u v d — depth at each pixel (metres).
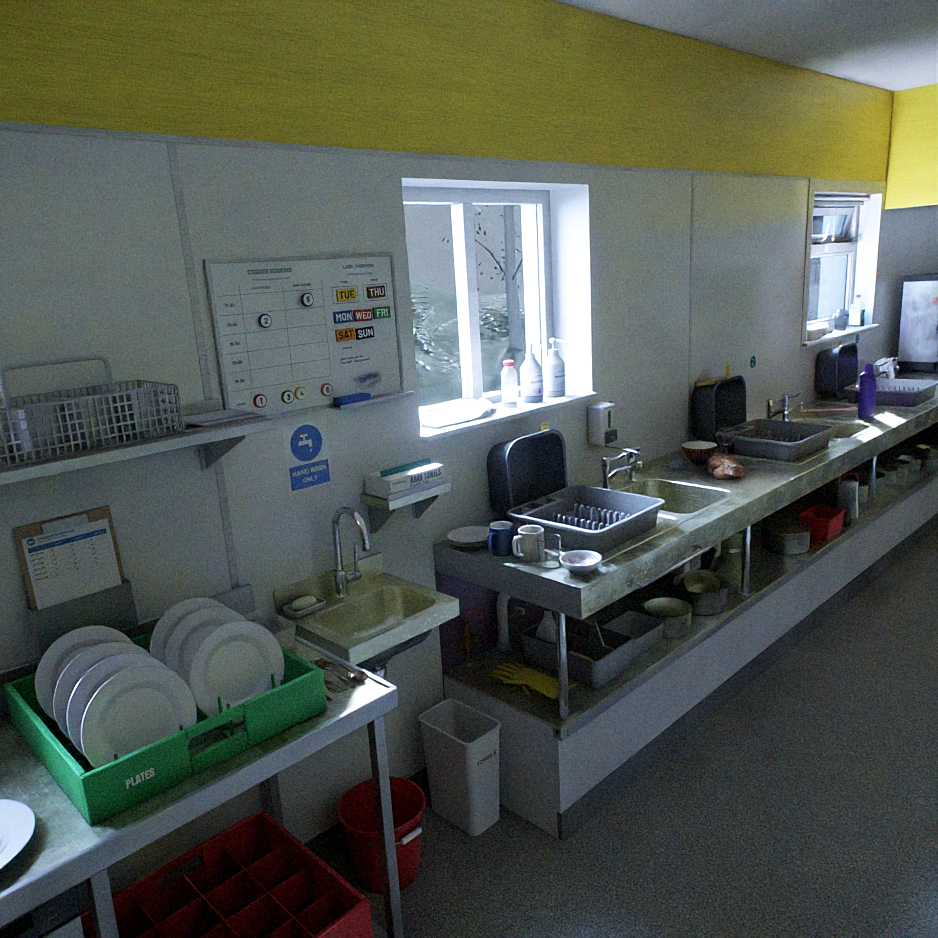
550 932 2.259
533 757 2.614
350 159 2.302
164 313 1.983
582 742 2.613
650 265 3.445
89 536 1.918
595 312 3.217
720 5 2.998
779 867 2.446
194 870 2.144
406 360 2.552
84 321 1.855
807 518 3.936
